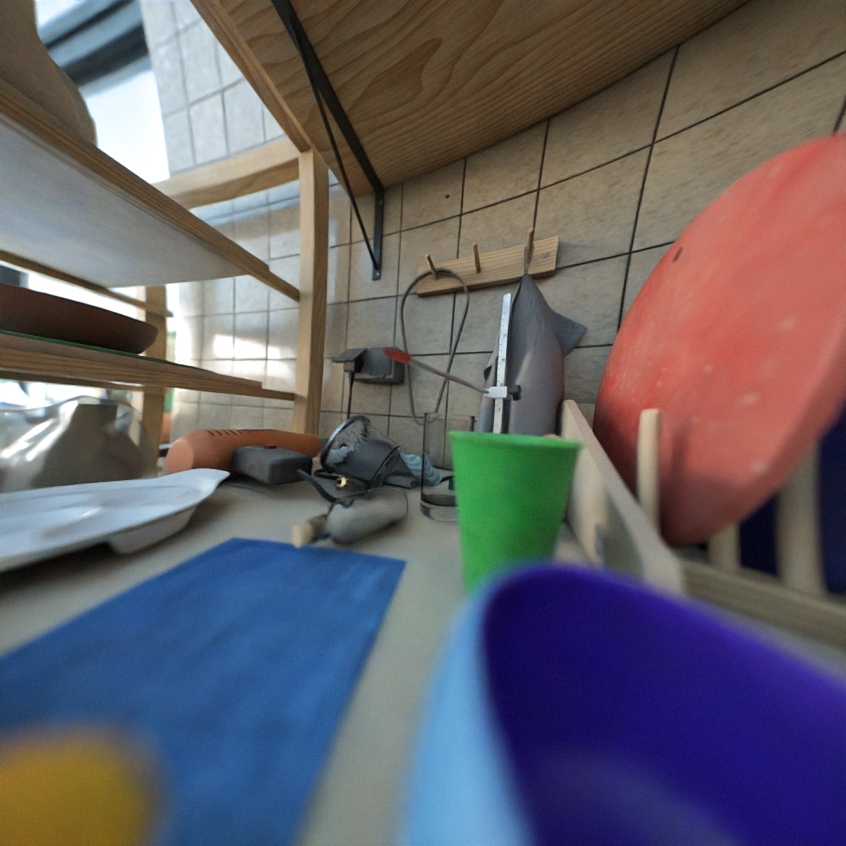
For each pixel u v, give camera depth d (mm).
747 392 146
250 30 443
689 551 236
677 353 211
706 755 83
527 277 448
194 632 131
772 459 131
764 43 408
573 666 94
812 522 162
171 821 83
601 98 465
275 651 120
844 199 135
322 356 632
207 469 309
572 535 263
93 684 115
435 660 119
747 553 206
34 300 403
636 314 310
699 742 84
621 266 439
